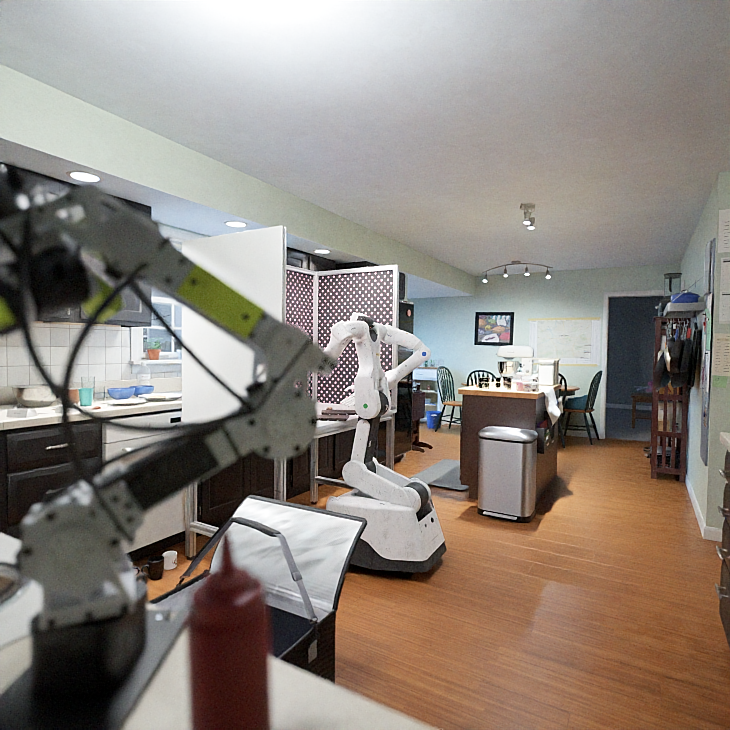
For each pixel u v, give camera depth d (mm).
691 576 2672
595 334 6877
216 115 2462
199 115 2464
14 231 422
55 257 449
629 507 3842
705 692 1761
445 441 6487
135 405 2665
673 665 1911
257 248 2438
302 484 3970
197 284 482
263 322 517
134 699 439
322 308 3788
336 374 3731
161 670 495
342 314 3690
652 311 10209
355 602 2352
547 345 7210
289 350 520
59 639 442
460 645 2021
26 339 361
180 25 1774
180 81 2150
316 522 1885
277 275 2372
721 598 1807
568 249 5600
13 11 1711
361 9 1677
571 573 2689
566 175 3238
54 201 426
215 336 2610
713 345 3177
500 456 3523
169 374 3523
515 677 1828
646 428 7822
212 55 1954
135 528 463
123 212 450
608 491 4273
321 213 4062
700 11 1665
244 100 2308
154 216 3258
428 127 2564
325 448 4213
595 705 1689
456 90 2194
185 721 429
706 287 3373
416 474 4694
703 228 3903
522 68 2015
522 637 2083
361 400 2804
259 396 518
